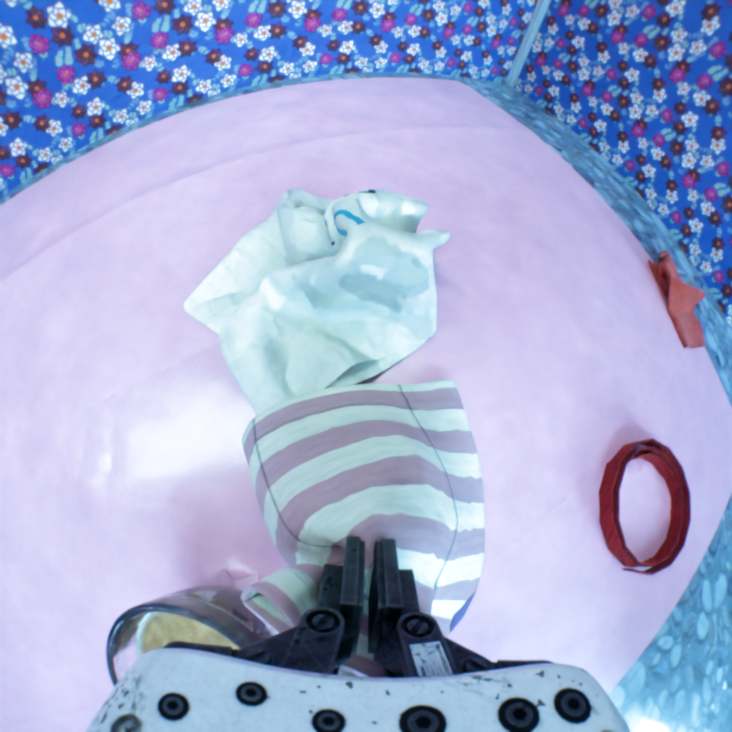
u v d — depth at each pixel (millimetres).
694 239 390
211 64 338
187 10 234
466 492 179
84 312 225
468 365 249
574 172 421
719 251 346
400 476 146
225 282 249
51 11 140
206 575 169
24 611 118
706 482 235
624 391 261
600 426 243
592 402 251
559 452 230
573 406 247
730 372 318
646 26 240
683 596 180
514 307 277
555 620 175
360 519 121
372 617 89
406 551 128
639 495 222
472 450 204
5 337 201
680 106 281
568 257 320
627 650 159
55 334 213
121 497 178
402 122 387
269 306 220
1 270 228
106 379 208
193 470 195
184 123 350
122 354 217
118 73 263
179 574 166
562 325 279
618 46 306
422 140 370
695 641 157
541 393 248
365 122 375
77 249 249
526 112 509
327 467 152
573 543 202
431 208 313
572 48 387
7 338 201
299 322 228
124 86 287
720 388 297
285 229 232
